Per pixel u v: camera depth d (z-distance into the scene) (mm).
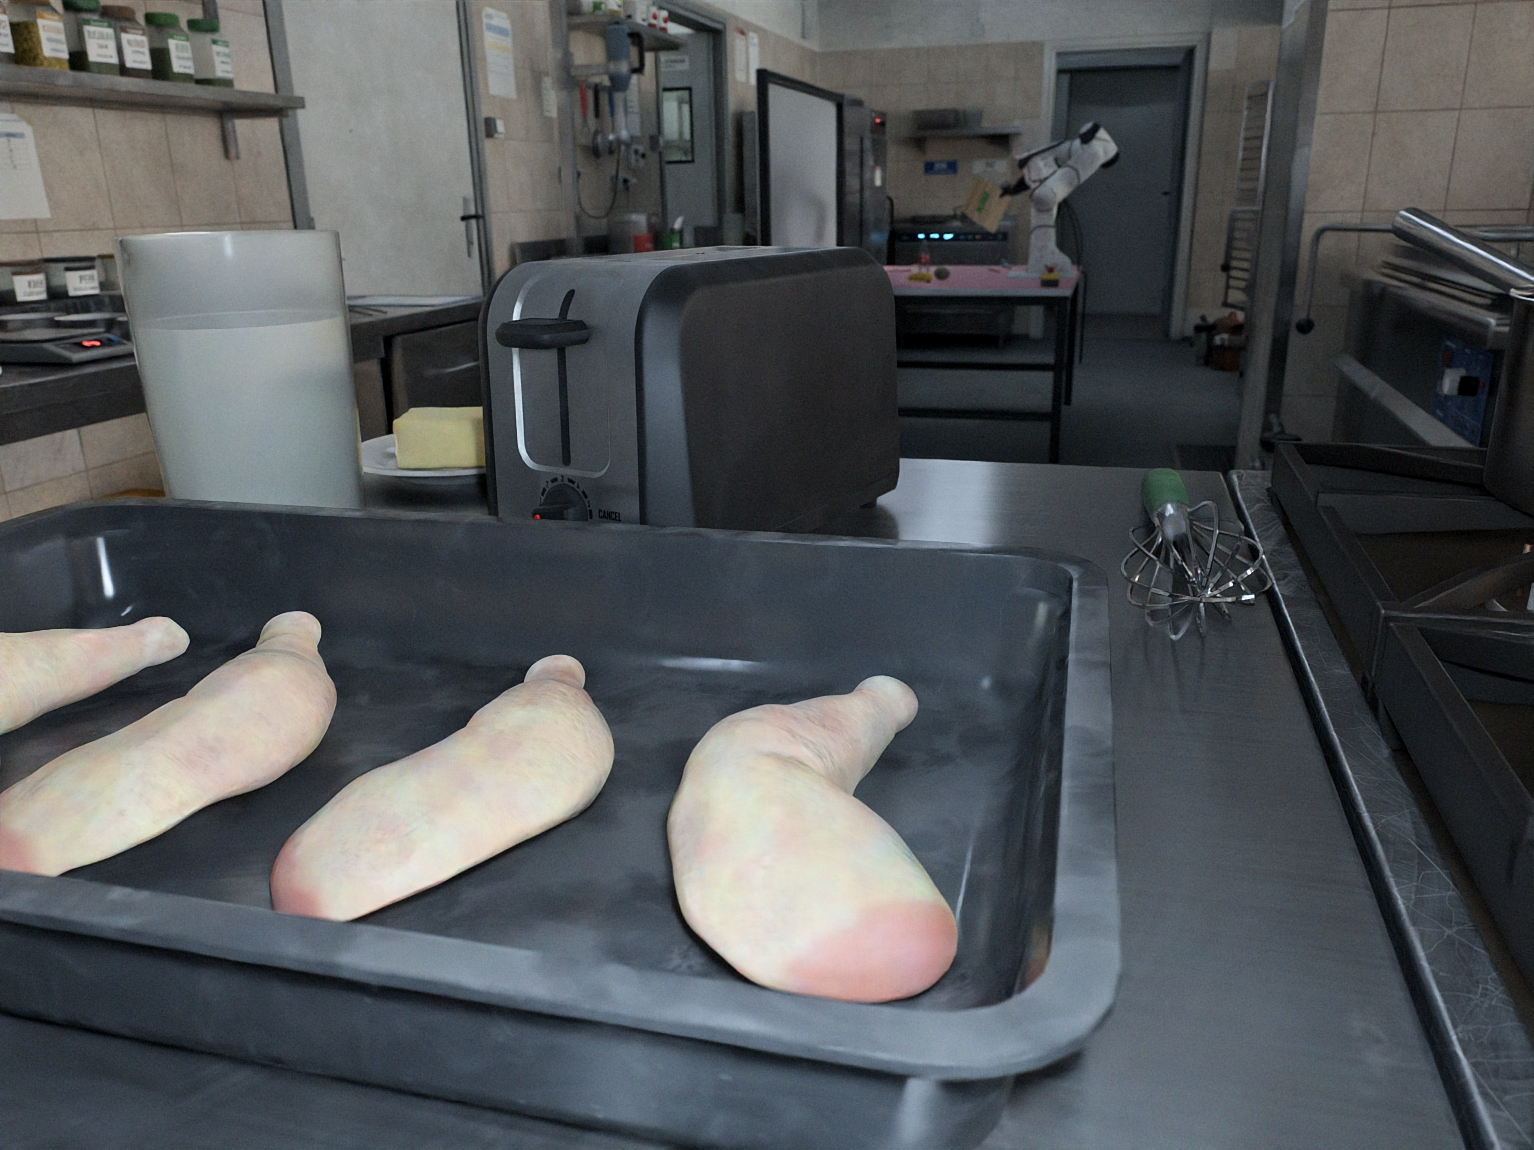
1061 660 422
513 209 4504
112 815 370
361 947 242
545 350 622
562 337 586
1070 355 6142
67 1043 311
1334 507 668
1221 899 364
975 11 8401
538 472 643
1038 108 8478
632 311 588
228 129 3006
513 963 236
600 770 394
